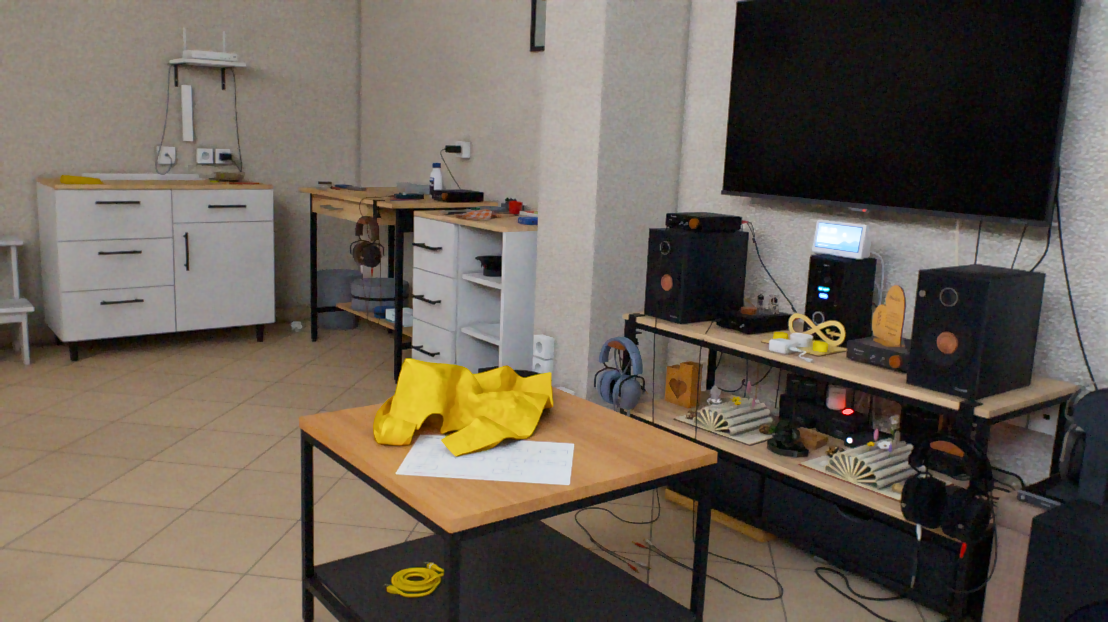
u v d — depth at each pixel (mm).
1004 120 2059
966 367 1889
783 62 2528
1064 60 1949
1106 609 1533
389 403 1776
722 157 2888
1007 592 1861
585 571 1939
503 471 1585
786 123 2536
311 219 4300
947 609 1931
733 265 2626
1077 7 1926
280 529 2352
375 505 2527
